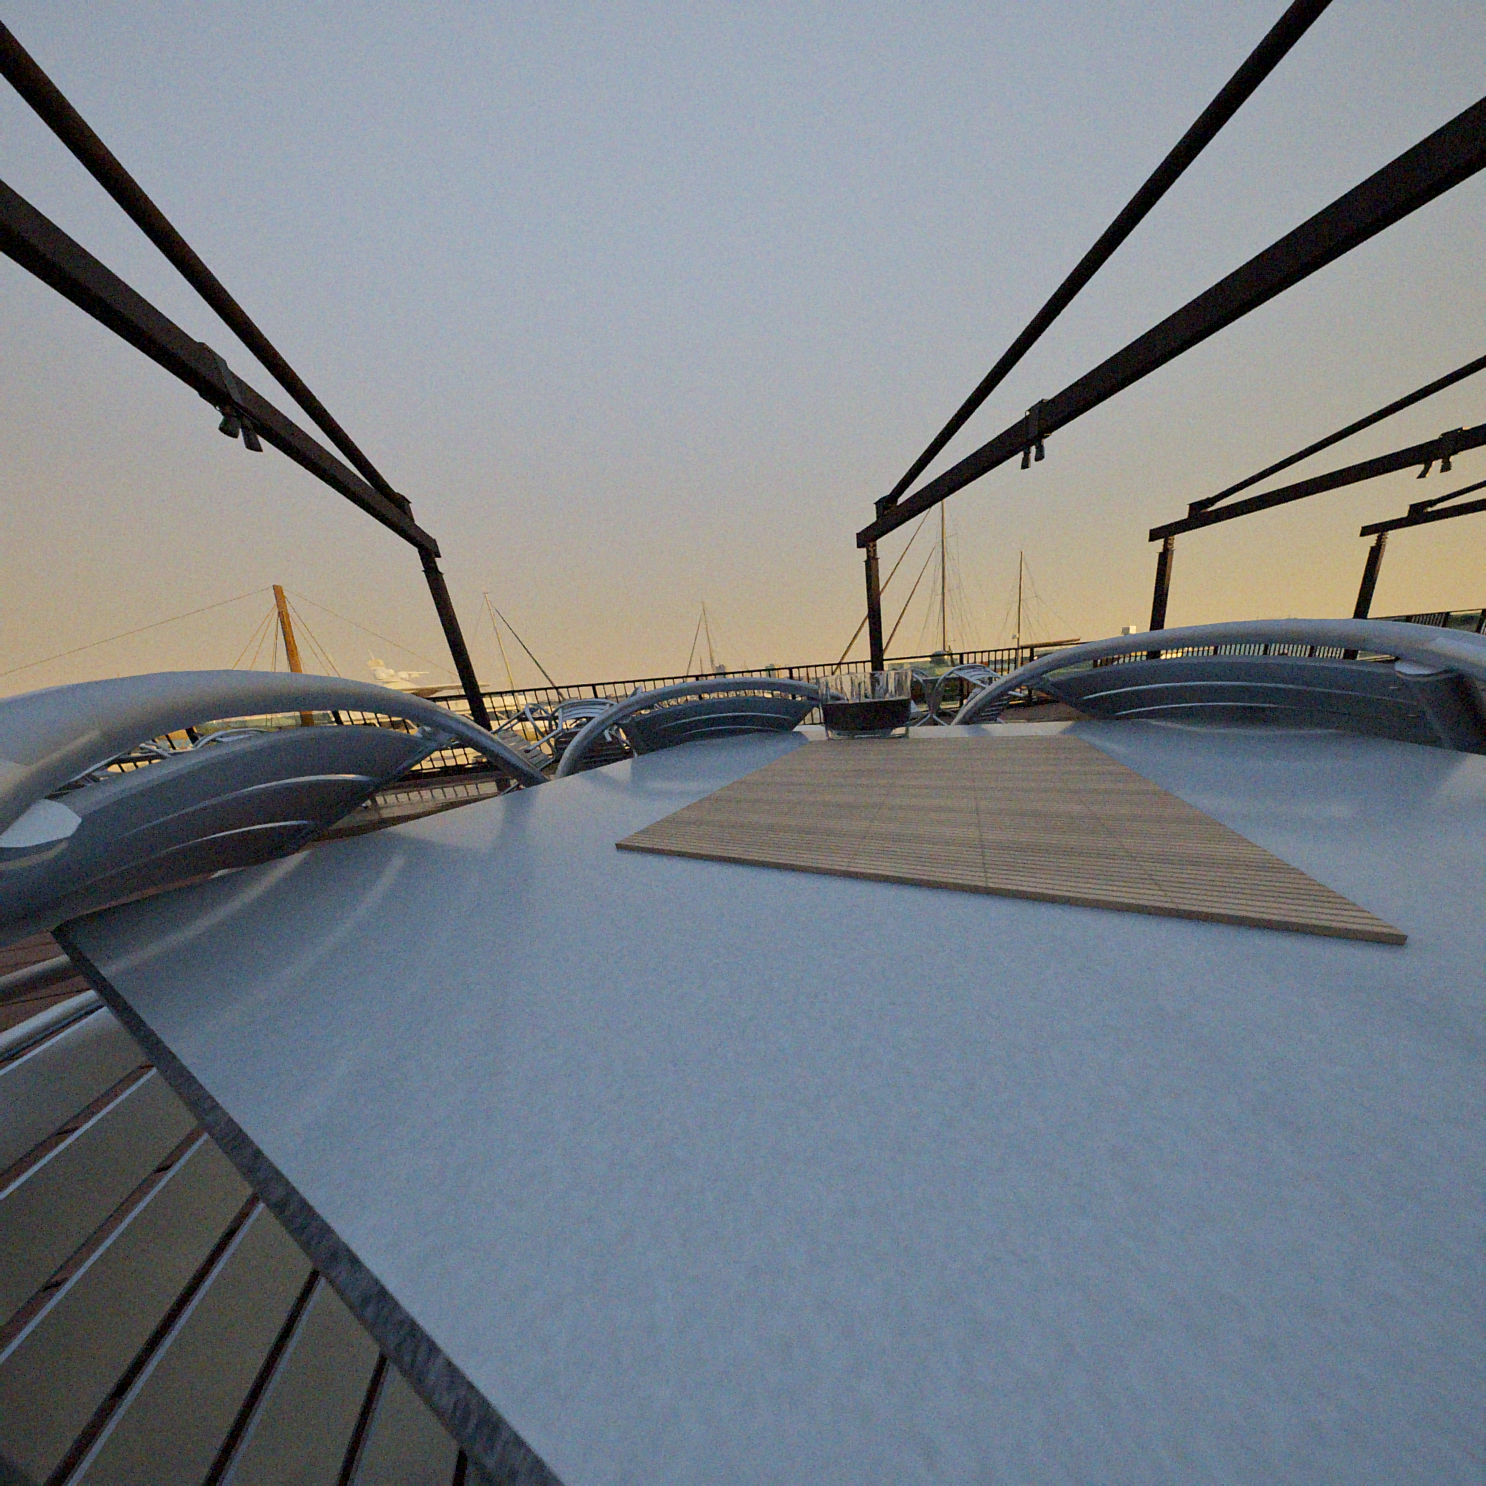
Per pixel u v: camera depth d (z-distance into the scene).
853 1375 0.054
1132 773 0.291
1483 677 0.272
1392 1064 0.086
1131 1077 0.088
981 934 0.138
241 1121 0.096
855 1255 0.065
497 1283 0.065
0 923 0.170
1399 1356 0.051
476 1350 0.059
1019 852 0.188
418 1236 0.072
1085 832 0.202
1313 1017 0.098
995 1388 0.052
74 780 2.140
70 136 1.505
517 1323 0.061
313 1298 0.256
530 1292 0.064
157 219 1.739
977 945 0.133
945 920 0.148
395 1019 0.124
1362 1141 0.073
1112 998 0.108
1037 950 0.128
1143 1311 0.057
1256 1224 0.064
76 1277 0.214
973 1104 0.085
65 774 0.113
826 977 0.125
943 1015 0.108
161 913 0.214
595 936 0.158
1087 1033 0.099
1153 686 0.510
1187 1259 0.061
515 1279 0.065
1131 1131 0.078
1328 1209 0.065
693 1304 0.061
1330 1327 0.054
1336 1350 0.052
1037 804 0.247
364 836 0.322
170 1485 0.187
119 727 0.131
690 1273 0.064
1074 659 0.525
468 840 0.288
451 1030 0.118
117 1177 0.246
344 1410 0.229
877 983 0.121
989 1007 0.109
